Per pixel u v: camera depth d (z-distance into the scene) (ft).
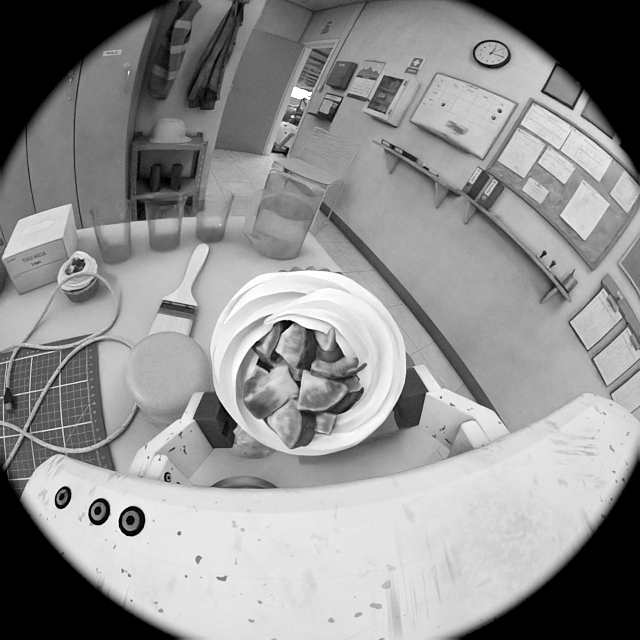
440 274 5.329
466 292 4.868
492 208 3.950
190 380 0.582
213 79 2.848
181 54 2.162
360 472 0.832
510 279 3.980
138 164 3.765
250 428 0.226
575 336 2.938
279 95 8.752
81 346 0.658
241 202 6.710
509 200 3.598
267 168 9.808
